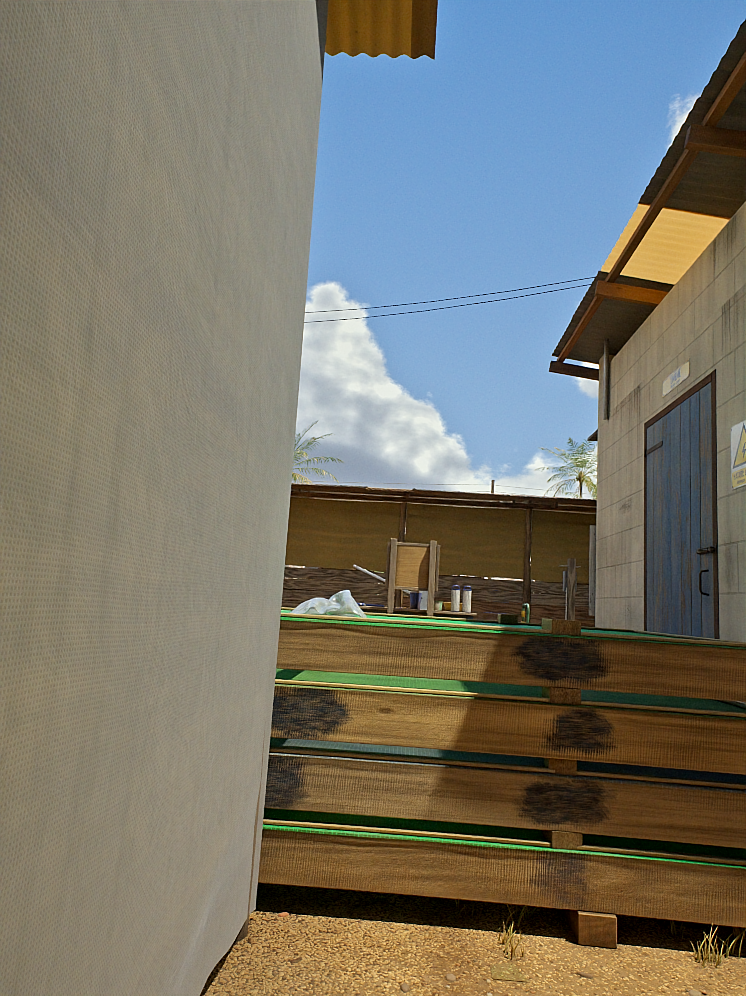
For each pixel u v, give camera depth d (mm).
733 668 1768
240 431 1255
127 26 731
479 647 1800
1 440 537
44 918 648
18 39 543
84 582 682
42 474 597
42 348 589
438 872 1722
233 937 1486
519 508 11035
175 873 1036
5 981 592
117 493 747
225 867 1365
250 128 1224
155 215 821
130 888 855
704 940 1660
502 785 1750
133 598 805
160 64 821
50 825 645
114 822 791
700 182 3516
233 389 1193
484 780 1754
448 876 1719
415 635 1812
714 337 3546
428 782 1758
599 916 1682
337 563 11029
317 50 1891
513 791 1747
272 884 1904
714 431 3468
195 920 1155
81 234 648
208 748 1176
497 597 10834
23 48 550
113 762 776
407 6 2457
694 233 3934
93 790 730
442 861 1725
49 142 590
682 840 1717
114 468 737
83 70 643
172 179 871
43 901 644
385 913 1770
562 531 10962
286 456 1726
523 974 1525
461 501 11065
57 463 620
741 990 1535
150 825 910
